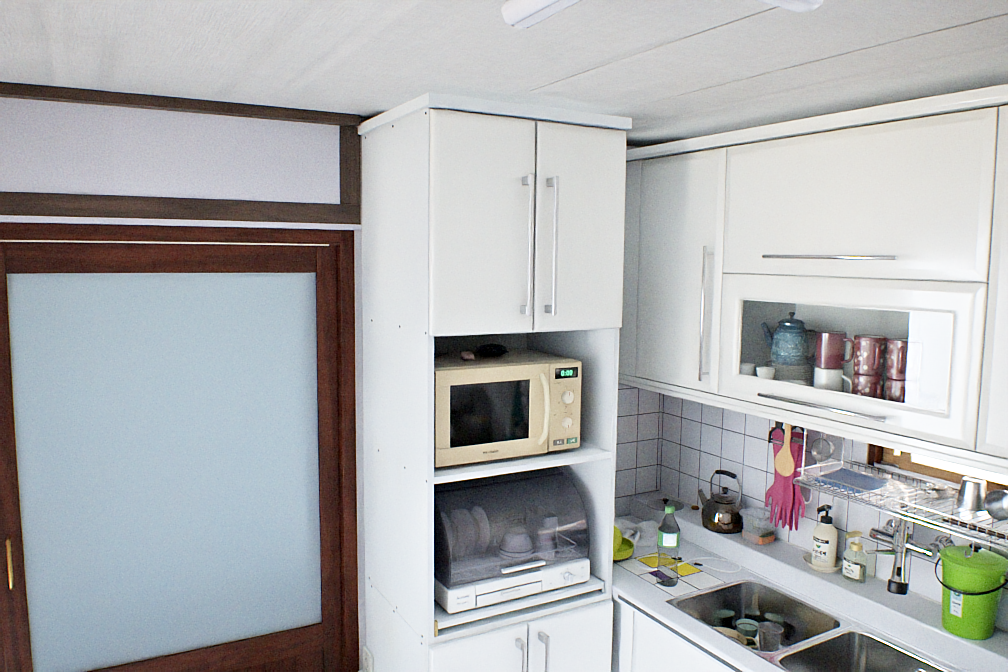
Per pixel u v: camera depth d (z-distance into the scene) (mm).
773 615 2294
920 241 1706
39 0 1221
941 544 1984
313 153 2248
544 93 1937
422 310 1950
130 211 2013
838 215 1894
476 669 2069
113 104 1950
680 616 2118
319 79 1803
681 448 2918
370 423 2339
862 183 1830
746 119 2243
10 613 2048
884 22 1297
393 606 2228
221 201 2126
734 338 2221
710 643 1966
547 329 2084
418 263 1961
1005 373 1552
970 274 1611
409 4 1256
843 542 2294
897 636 1980
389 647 2275
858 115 1807
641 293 2580
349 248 2401
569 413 2215
